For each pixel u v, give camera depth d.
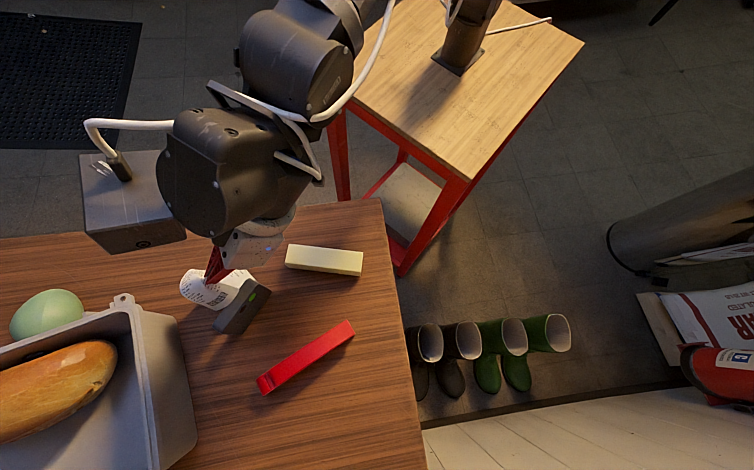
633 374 1.282
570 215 1.526
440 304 1.341
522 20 0.650
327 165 1.556
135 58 1.726
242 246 0.253
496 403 1.216
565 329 0.992
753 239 1.018
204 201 0.175
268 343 0.437
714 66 1.910
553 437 0.870
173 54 1.756
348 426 0.407
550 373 1.265
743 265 1.475
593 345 1.313
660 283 1.340
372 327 0.452
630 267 1.420
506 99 0.575
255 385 0.418
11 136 1.508
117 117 1.582
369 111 0.562
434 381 1.232
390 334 0.450
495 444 0.875
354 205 0.519
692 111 1.788
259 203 0.195
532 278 1.403
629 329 1.345
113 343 0.423
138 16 1.835
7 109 1.558
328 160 1.567
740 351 0.906
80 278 0.456
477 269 1.405
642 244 1.309
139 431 0.390
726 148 1.706
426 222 0.754
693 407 0.983
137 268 0.465
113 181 0.198
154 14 1.849
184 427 0.372
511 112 0.564
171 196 0.185
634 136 1.715
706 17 2.052
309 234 0.498
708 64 1.915
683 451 0.734
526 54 0.617
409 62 0.595
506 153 1.637
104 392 0.403
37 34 1.726
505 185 1.568
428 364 1.253
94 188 0.192
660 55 1.932
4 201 1.406
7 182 1.438
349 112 1.680
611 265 1.444
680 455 0.718
